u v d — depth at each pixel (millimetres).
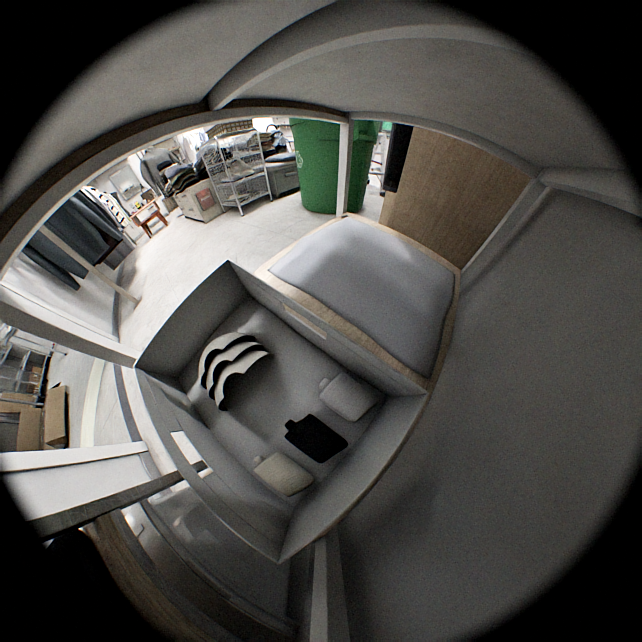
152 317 669
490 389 164
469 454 124
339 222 510
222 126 417
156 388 180
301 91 81
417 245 470
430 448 213
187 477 99
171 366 243
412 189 380
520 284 164
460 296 480
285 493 148
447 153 199
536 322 109
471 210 288
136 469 218
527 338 122
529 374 97
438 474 146
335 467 202
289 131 2454
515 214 148
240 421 241
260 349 305
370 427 224
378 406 253
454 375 300
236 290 317
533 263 128
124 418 378
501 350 177
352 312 339
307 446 184
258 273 403
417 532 80
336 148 550
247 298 361
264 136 878
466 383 239
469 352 284
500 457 77
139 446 307
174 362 248
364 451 174
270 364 291
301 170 769
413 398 168
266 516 117
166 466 323
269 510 132
